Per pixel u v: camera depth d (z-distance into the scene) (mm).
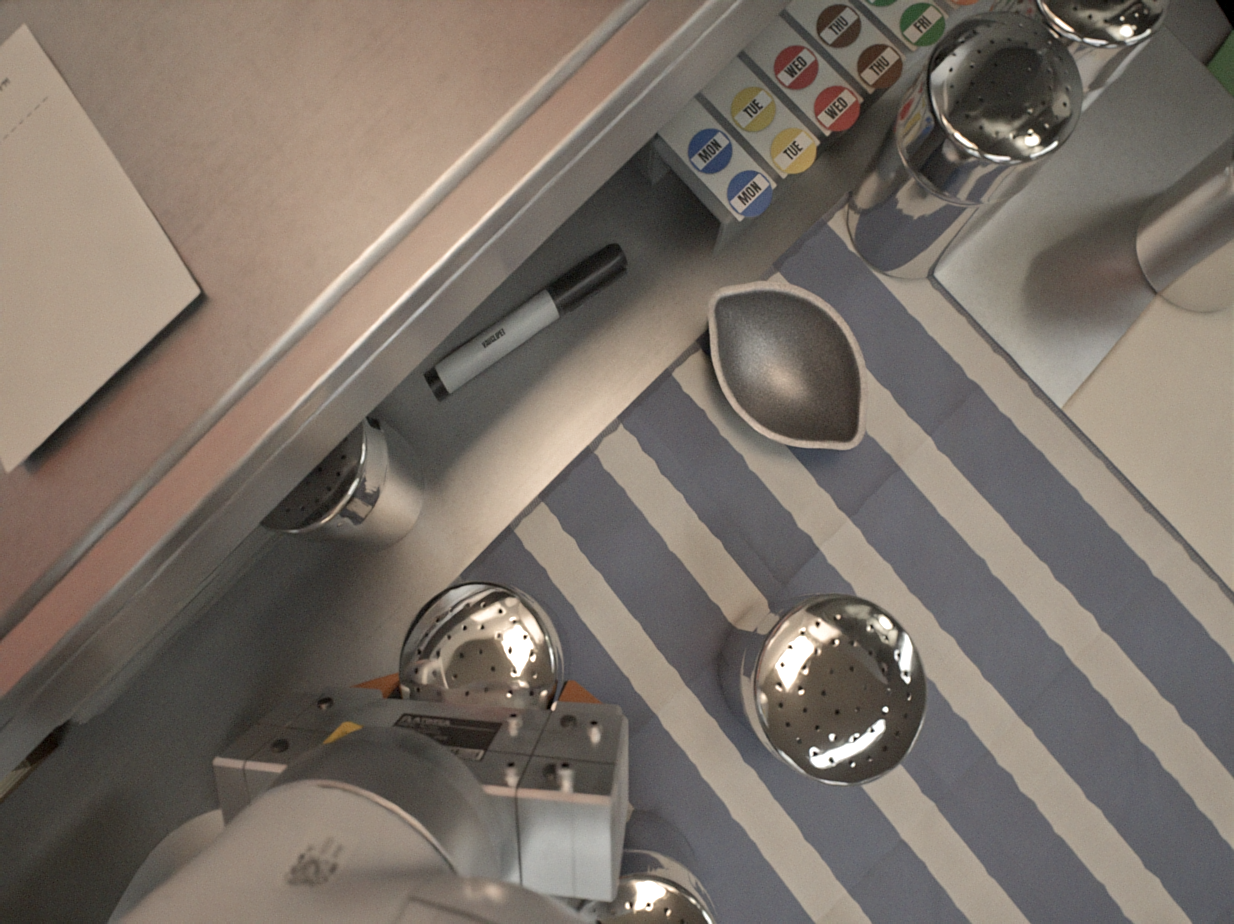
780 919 329
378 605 369
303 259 193
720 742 341
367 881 126
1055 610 332
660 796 341
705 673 346
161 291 193
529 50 193
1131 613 328
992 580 337
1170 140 352
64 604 191
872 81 338
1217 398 335
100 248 199
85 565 192
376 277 192
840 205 366
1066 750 324
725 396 361
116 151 204
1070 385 344
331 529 293
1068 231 353
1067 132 266
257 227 196
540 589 360
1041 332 349
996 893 321
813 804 334
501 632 264
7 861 375
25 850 375
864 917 325
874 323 357
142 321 192
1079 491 337
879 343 356
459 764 185
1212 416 335
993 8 303
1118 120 357
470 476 372
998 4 300
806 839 332
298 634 372
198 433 192
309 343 192
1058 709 326
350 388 203
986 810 325
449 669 264
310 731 223
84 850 371
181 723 374
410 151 193
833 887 328
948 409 348
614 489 362
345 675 367
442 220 192
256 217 196
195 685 375
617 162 220
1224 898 309
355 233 192
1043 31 272
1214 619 324
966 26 275
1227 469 331
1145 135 354
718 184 341
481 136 191
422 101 195
